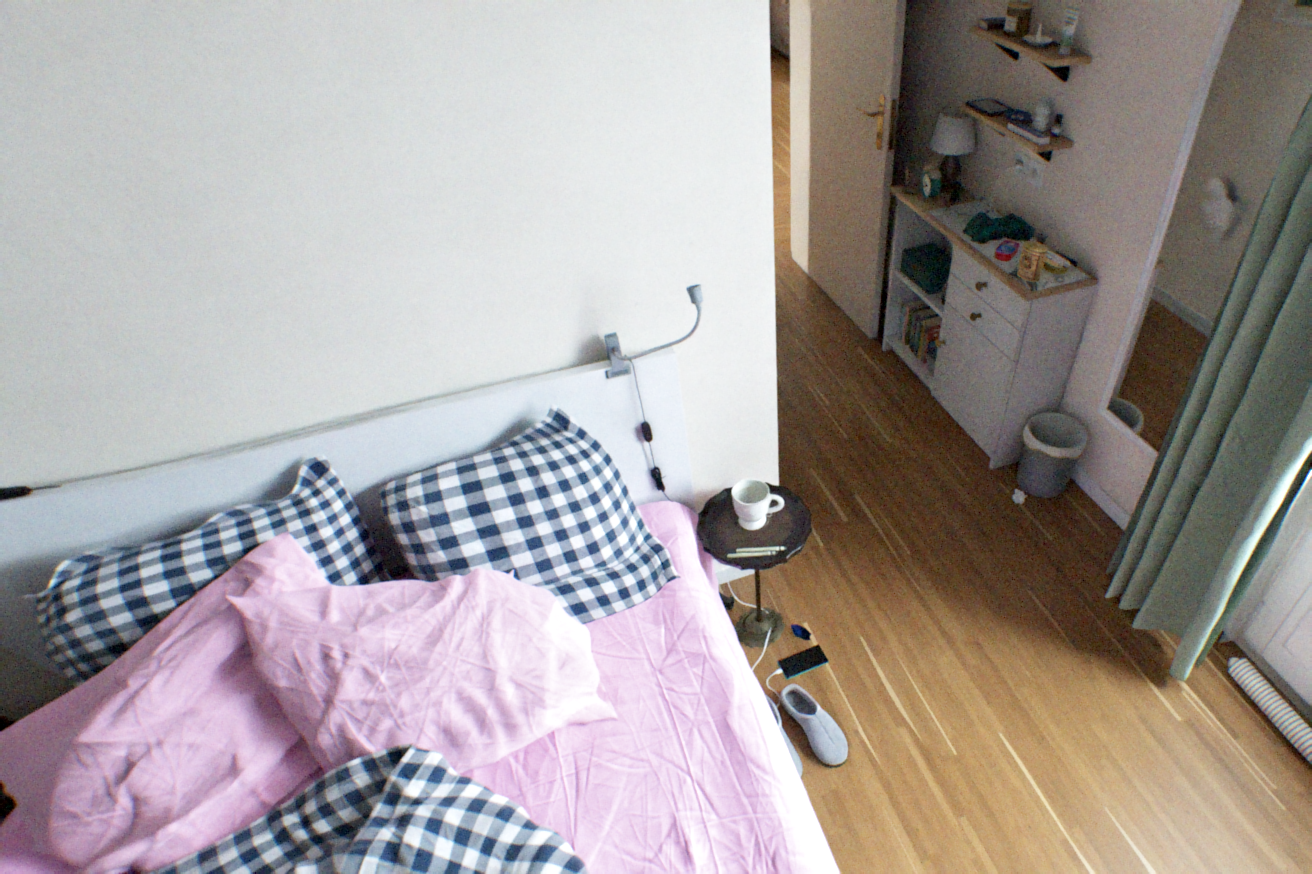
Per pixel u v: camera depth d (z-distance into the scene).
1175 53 2.061
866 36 3.012
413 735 1.555
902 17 2.804
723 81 1.595
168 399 1.572
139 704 1.533
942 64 3.083
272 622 1.584
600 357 1.905
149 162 1.320
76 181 1.315
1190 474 2.069
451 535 1.760
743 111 1.651
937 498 2.943
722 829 1.522
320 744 1.544
